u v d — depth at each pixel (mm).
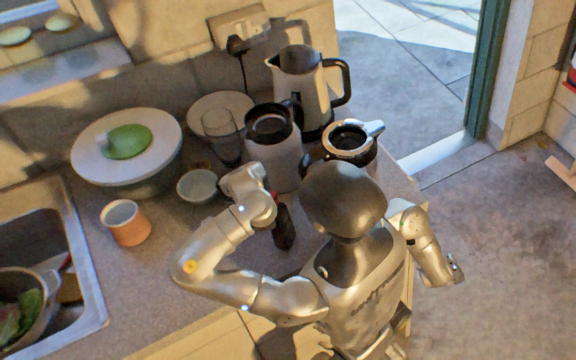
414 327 2026
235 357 1351
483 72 2351
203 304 1094
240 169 889
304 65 1251
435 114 2806
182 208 1255
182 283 804
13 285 1230
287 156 1194
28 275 1207
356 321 955
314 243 1192
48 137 1272
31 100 1166
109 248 1182
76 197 1276
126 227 1137
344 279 880
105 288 1117
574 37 2259
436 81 2984
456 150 2629
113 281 1128
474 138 2681
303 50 1286
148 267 1150
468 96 2565
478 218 2362
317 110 1342
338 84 1690
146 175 1168
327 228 787
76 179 1313
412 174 2530
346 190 763
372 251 898
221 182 927
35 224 1274
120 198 1274
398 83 2971
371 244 897
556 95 2515
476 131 2644
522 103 2428
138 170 1169
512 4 2076
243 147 1385
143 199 1272
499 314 2062
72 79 1190
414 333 2010
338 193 762
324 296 884
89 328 1055
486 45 2246
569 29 2222
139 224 1164
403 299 1721
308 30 1481
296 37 1475
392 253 933
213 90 1442
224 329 1228
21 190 1285
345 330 957
